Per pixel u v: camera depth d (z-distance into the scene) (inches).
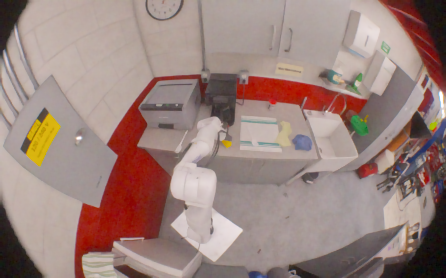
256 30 20.84
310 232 42.51
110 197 24.37
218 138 20.13
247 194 59.82
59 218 7.35
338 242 33.49
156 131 40.83
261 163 40.02
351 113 41.69
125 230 26.56
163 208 54.38
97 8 11.83
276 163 39.36
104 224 19.41
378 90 25.70
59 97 9.65
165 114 35.92
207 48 25.11
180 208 55.71
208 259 39.55
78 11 7.62
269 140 37.19
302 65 34.85
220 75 36.47
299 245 39.39
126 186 31.75
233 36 22.51
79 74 14.84
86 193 14.73
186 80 42.65
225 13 18.81
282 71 38.01
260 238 45.17
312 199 53.71
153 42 33.64
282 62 35.72
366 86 29.04
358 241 24.84
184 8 25.51
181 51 36.51
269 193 59.20
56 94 8.92
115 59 24.27
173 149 36.38
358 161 47.17
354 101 39.16
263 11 17.46
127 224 28.33
